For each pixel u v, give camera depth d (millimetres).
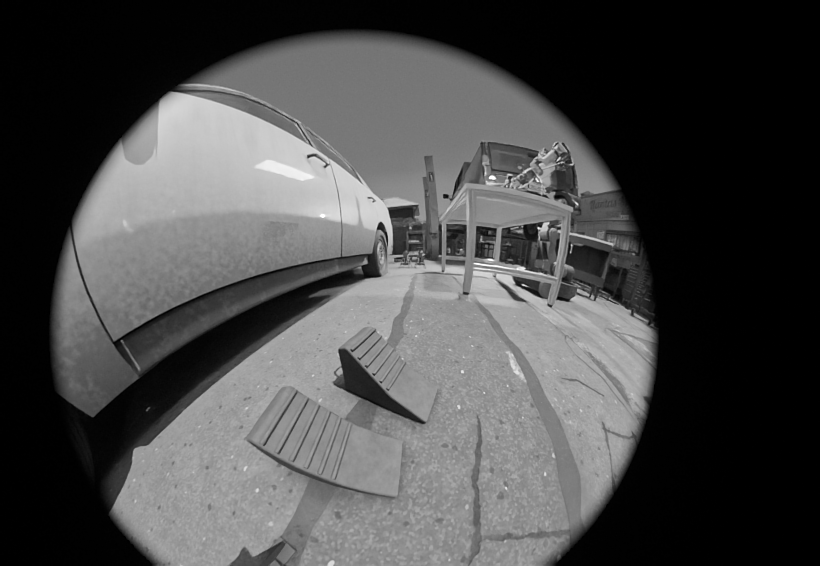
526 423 178
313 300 1108
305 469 144
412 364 408
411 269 2103
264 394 363
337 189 678
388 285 1259
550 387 212
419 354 441
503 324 515
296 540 99
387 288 1169
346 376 330
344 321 709
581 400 133
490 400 256
